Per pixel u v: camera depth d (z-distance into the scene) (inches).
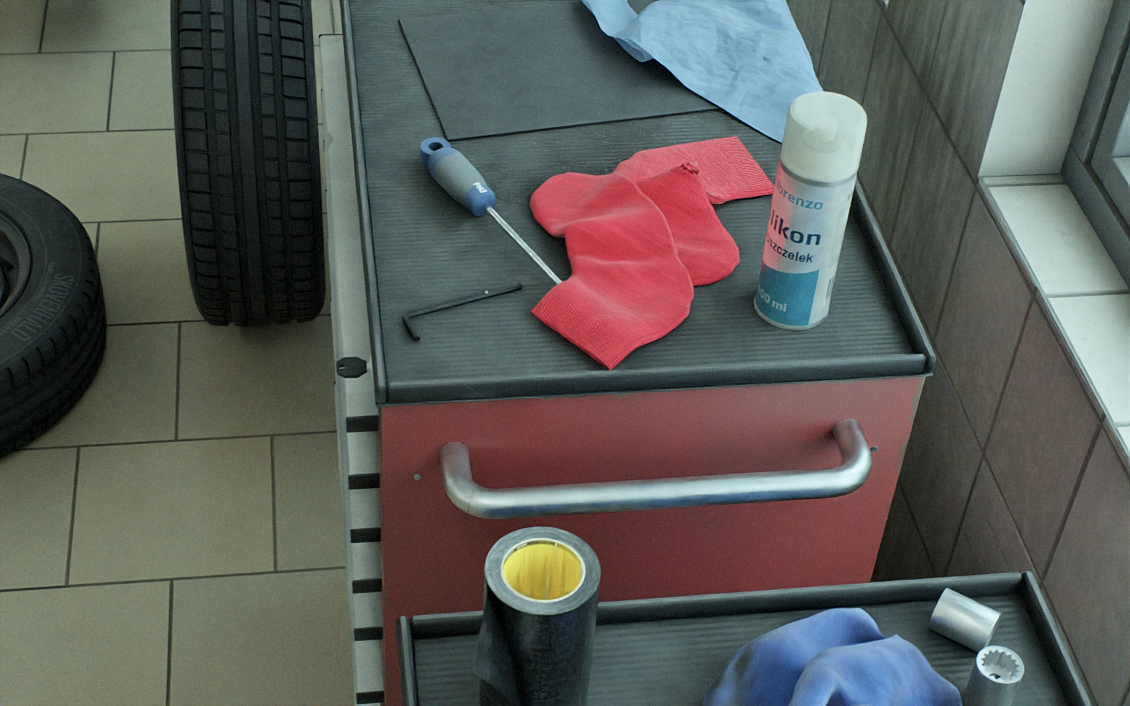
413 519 58.58
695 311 58.68
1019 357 75.83
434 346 56.66
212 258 99.74
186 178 97.32
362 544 63.85
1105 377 69.39
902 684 45.50
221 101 96.32
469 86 67.95
